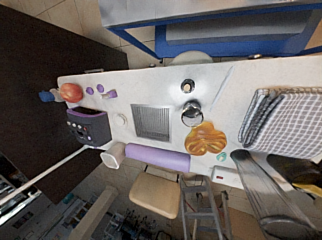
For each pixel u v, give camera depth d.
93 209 2.261
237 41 0.576
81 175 0.684
